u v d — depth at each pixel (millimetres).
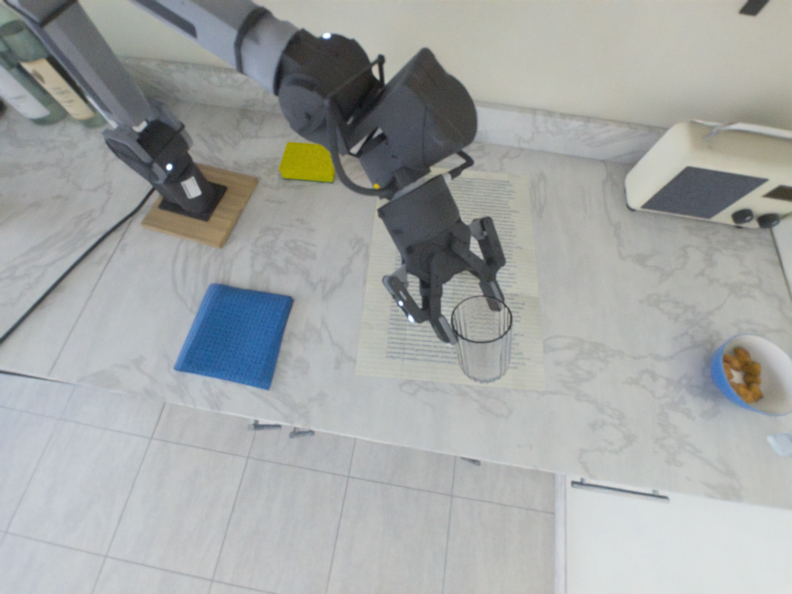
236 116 715
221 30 250
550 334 550
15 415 1328
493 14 503
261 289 568
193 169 542
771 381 502
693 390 520
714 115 583
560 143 671
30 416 1328
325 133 287
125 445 1299
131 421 1332
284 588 1144
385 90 270
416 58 245
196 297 561
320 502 1244
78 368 513
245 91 679
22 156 665
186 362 498
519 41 531
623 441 491
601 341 547
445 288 576
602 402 511
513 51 546
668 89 557
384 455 1308
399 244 337
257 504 1237
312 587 1147
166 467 1274
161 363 519
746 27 460
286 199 638
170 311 550
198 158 671
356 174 663
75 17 331
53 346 525
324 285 574
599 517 1006
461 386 516
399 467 1294
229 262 586
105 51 368
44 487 1237
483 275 368
